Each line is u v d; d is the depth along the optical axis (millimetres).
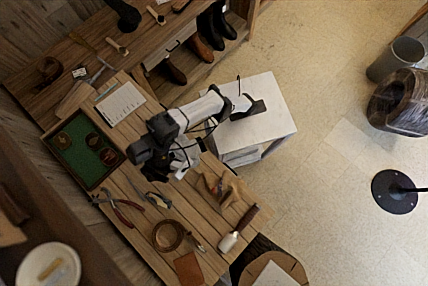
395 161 1790
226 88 1100
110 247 743
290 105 1934
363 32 2124
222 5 1723
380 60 1810
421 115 1451
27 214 406
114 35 1166
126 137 931
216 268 795
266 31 2143
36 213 410
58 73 1089
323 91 1965
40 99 1073
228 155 1567
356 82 1984
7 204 400
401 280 1566
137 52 1136
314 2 2228
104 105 962
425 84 1409
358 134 1855
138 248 816
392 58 1696
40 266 382
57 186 789
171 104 1953
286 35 2128
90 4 1179
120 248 789
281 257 819
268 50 2086
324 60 2048
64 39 1164
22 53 1100
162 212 849
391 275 1575
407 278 1569
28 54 1122
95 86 1087
